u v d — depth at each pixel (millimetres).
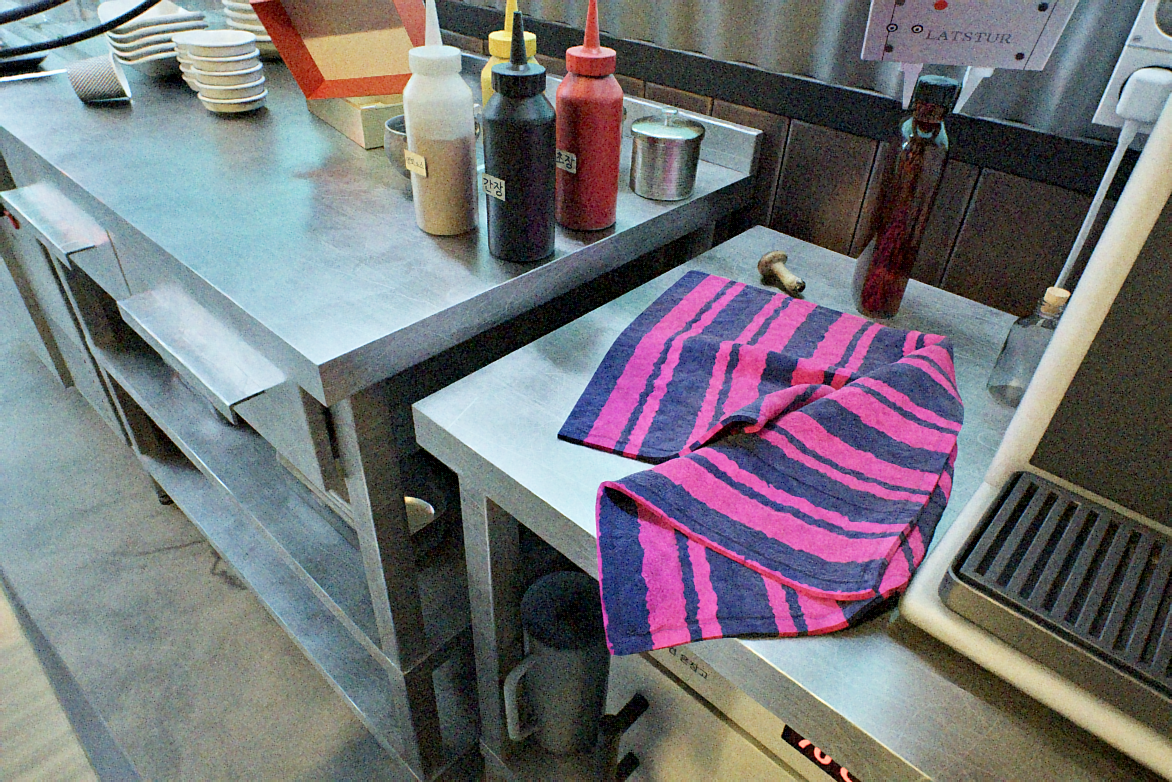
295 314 593
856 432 544
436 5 1171
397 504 693
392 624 771
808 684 397
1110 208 668
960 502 514
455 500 1041
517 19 582
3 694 383
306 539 974
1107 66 633
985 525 441
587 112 668
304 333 570
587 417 571
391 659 828
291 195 790
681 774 735
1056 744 374
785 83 829
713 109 908
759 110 867
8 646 405
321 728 1187
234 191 794
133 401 1416
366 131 903
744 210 937
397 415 699
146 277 797
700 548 466
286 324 580
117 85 1024
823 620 423
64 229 933
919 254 806
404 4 801
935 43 558
